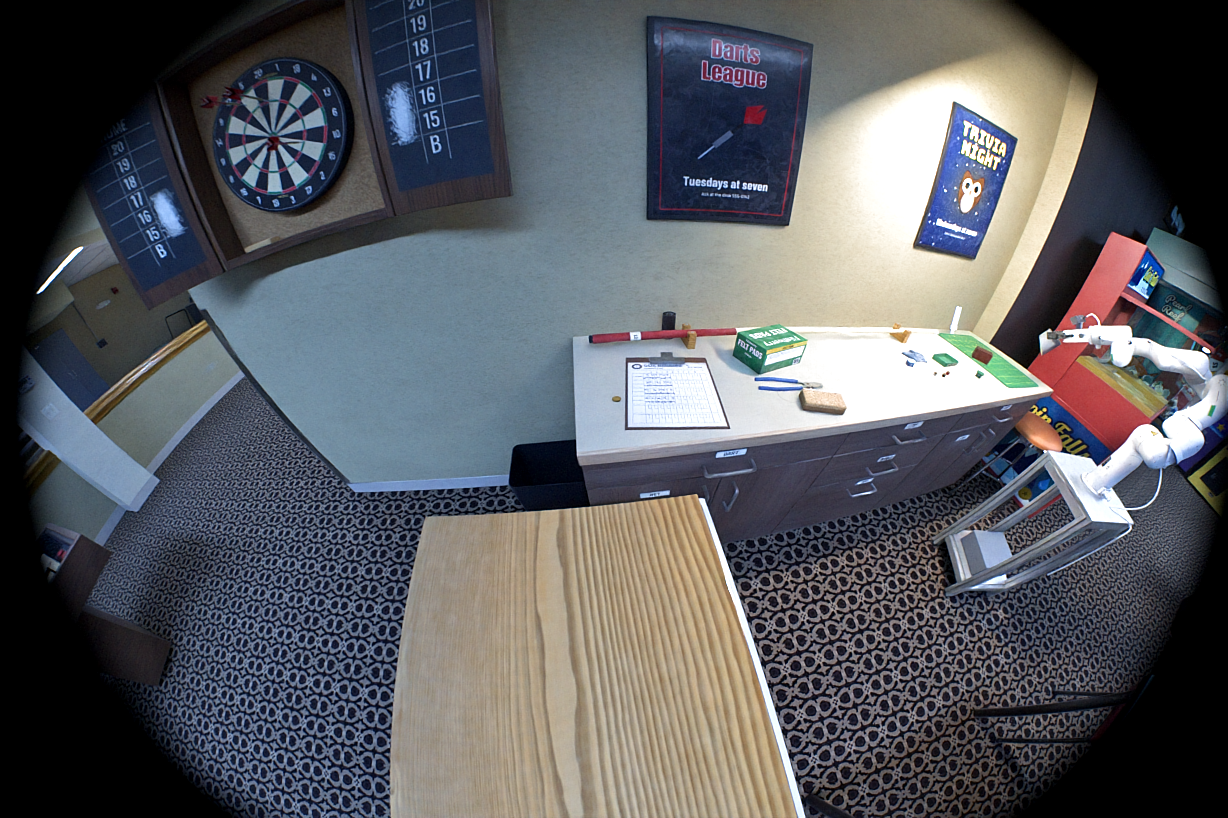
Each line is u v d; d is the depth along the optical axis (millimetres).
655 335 954
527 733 337
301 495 1502
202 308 669
